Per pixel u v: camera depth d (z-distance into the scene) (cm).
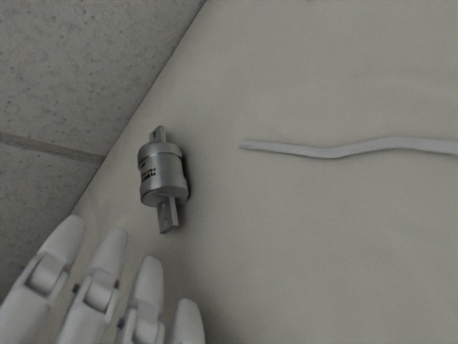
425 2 12.8
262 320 13.9
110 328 21.9
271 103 17.2
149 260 14.8
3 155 26.9
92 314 10.8
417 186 11.1
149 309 12.3
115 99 27.7
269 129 16.8
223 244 16.8
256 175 16.5
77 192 32.0
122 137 29.1
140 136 26.7
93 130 28.6
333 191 13.3
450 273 10.2
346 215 12.6
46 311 10.4
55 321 28.3
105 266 12.8
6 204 29.7
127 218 24.5
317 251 13.0
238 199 16.9
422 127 11.5
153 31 25.5
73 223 14.2
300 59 16.6
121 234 15.2
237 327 14.7
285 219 14.5
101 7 23.1
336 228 12.7
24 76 23.9
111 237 14.6
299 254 13.5
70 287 28.1
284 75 17.1
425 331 10.3
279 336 13.2
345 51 14.8
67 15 22.6
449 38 11.8
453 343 10.0
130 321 11.3
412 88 12.1
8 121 25.4
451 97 11.2
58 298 29.2
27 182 29.2
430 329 10.3
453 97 11.2
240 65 19.9
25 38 22.5
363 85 13.6
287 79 16.9
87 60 24.9
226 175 18.1
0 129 25.5
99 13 23.3
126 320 11.5
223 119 19.6
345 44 14.9
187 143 21.6
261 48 19.0
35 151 27.9
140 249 22.1
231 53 21.0
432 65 11.9
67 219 14.4
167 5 24.7
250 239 15.6
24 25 22.0
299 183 14.6
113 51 25.2
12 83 23.9
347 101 14.0
